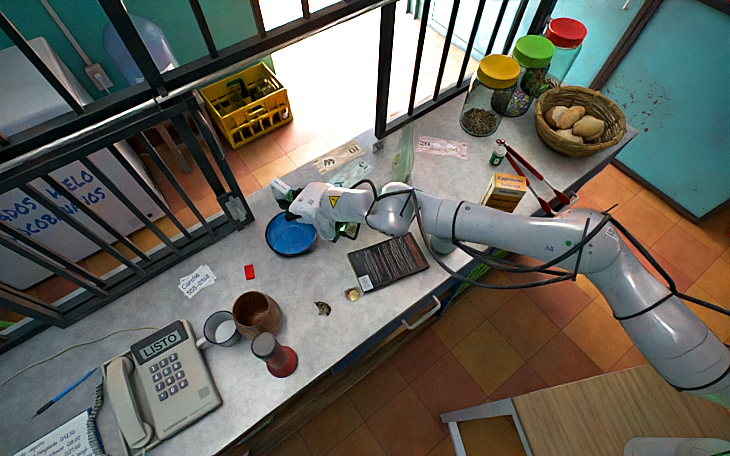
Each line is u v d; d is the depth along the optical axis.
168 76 0.616
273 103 2.248
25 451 0.722
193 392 0.750
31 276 1.794
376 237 0.969
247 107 2.142
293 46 2.834
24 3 1.504
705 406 0.810
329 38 2.881
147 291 0.897
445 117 1.184
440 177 1.065
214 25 2.020
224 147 2.332
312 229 0.966
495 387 1.636
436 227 0.642
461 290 1.727
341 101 2.535
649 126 1.963
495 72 0.975
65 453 0.719
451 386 1.638
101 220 0.736
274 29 0.680
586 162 1.091
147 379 0.762
